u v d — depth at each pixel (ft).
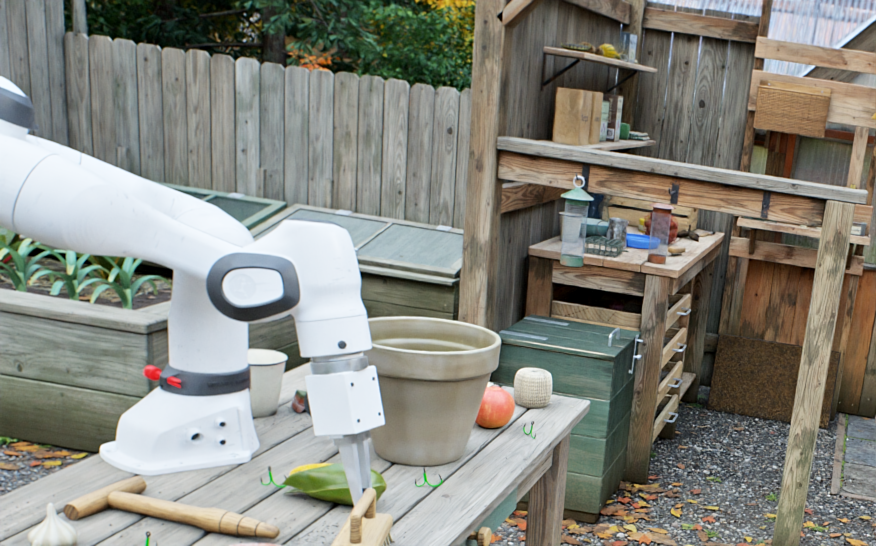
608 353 11.442
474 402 5.803
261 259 4.345
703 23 15.871
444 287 18.462
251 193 20.795
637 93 16.400
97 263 13.796
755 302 17.607
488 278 10.969
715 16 15.945
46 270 12.096
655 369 13.008
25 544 4.365
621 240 13.472
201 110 20.407
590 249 13.132
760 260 17.395
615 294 14.725
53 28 19.985
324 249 4.414
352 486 4.681
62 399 11.830
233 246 4.709
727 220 16.820
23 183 4.106
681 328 14.845
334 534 4.856
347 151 20.375
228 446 5.506
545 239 13.804
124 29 53.126
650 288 12.718
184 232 4.608
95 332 11.560
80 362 11.683
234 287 4.328
